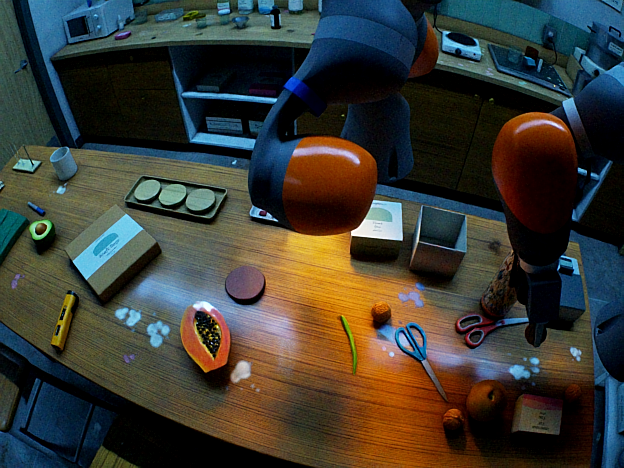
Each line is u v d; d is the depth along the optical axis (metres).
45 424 1.385
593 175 1.759
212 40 1.796
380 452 0.614
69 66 2.137
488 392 0.599
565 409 0.619
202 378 0.709
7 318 0.767
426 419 0.649
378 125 0.929
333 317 0.794
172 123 2.387
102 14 1.930
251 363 0.731
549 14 1.569
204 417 0.658
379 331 0.771
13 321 0.763
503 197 0.452
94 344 0.744
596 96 0.348
